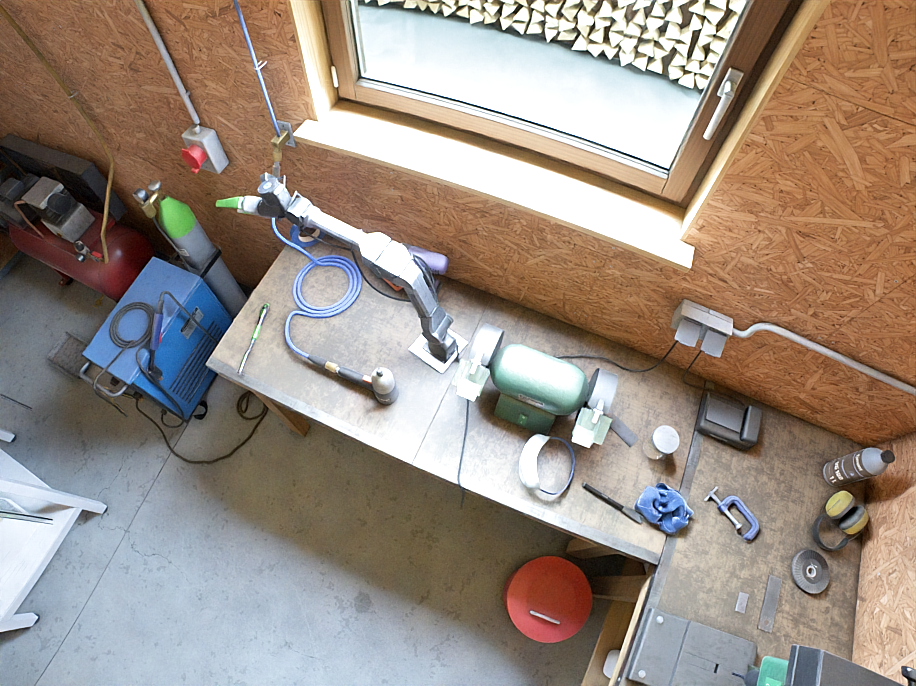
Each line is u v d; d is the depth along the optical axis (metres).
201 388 2.204
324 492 2.223
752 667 0.996
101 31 1.235
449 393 1.513
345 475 2.260
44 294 2.675
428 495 2.229
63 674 1.810
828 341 1.142
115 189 2.242
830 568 1.273
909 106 0.630
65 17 1.239
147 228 2.526
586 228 1.119
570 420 1.480
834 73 0.643
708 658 0.996
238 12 0.968
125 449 2.273
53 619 1.903
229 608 1.977
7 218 2.120
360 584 2.050
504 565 2.097
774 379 1.383
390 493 2.229
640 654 1.160
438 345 1.490
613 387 1.257
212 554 2.077
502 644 1.949
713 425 1.427
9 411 2.337
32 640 1.862
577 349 1.583
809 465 1.414
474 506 2.210
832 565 1.277
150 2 1.072
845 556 1.287
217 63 1.196
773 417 1.486
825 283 0.997
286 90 1.202
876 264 0.886
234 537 2.116
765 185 0.876
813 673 0.630
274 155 1.347
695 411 1.495
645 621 1.213
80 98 1.609
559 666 1.907
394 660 1.912
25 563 1.799
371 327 1.606
